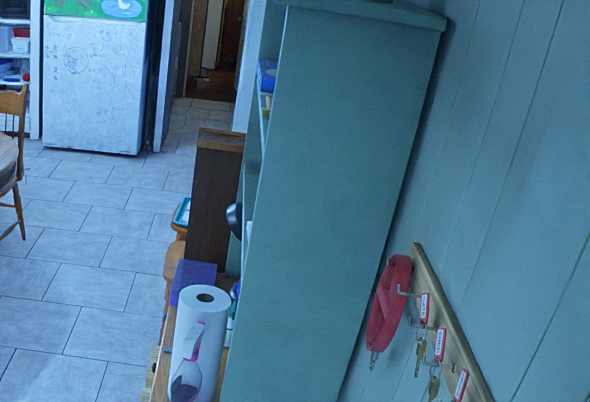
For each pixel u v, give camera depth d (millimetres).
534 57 612
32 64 5394
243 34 7603
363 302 1179
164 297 3659
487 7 744
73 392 2957
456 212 817
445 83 895
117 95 5214
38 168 5224
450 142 859
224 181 2047
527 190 618
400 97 951
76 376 3053
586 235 501
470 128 787
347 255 1129
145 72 5268
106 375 3075
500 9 703
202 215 2134
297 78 961
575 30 528
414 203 1005
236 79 8015
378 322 1017
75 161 5412
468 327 741
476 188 755
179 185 5119
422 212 960
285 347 1263
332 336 1233
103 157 5541
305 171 1050
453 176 839
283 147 1032
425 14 856
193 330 1382
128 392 2987
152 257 4072
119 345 3279
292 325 1232
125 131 5393
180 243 3236
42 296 3603
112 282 3782
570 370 507
